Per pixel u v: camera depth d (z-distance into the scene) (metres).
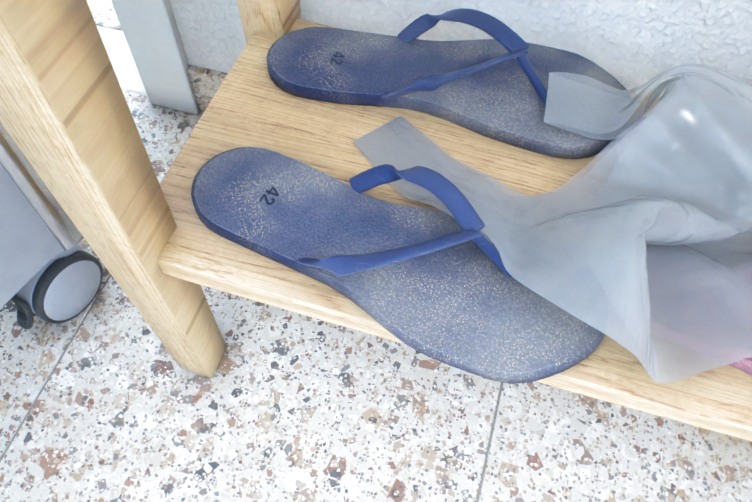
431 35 0.564
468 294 0.378
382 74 0.481
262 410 0.554
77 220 0.365
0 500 0.507
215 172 0.427
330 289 0.394
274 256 0.397
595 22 0.505
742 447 0.541
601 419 0.553
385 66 0.486
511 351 0.359
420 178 0.385
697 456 0.536
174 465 0.526
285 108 0.479
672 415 0.363
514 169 0.450
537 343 0.360
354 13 0.570
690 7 0.470
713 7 0.464
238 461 0.529
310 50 0.496
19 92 0.270
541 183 0.443
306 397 0.561
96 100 0.299
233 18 0.618
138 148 0.347
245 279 0.397
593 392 0.369
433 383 0.570
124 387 0.562
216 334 0.550
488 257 0.392
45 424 0.542
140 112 0.747
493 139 0.465
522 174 0.447
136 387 0.563
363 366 0.578
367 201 0.416
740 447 0.541
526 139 0.450
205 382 0.567
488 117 0.459
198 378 0.568
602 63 0.534
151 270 0.400
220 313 0.605
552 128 0.453
